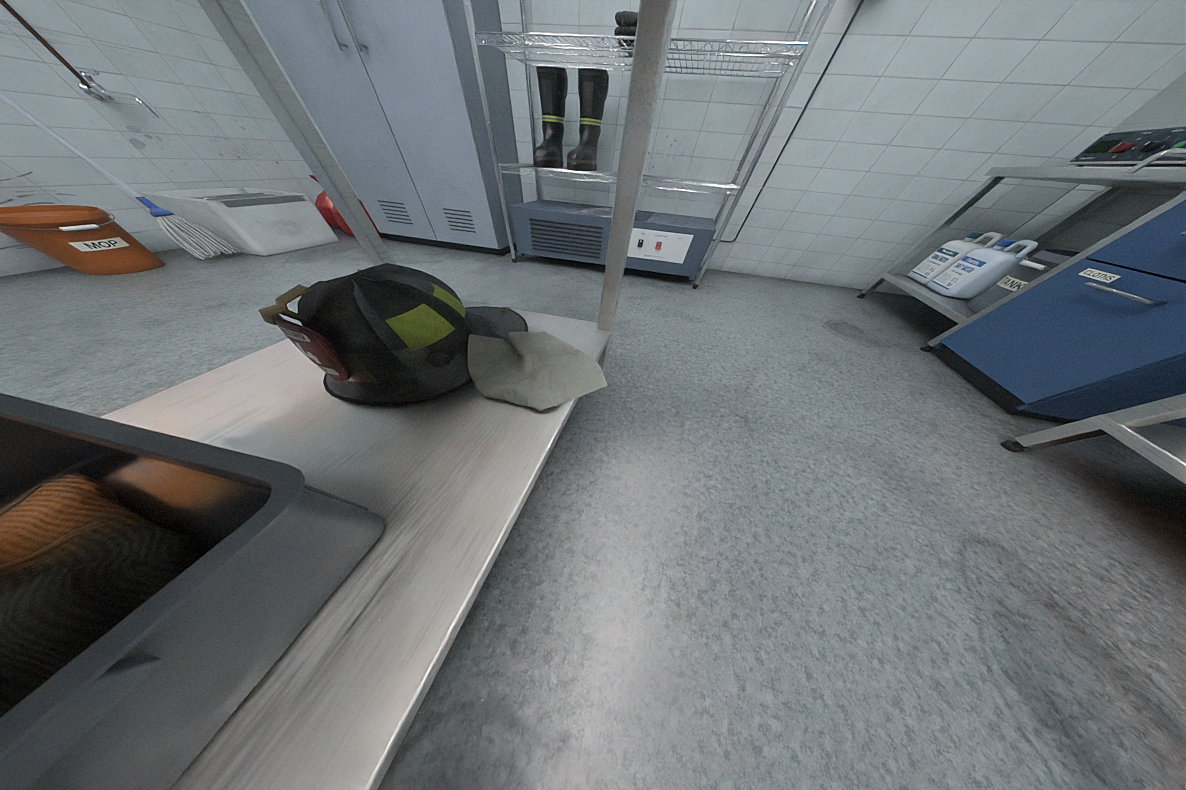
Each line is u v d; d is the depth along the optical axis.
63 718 0.106
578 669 0.367
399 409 0.419
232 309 1.018
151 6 1.194
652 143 1.388
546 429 0.409
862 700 0.364
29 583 0.198
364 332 0.350
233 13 0.351
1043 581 0.492
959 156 1.192
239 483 0.311
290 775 0.175
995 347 0.910
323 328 0.341
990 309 0.966
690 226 1.312
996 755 0.336
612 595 0.432
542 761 0.310
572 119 1.382
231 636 0.169
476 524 0.299
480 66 0.999
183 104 1.339
